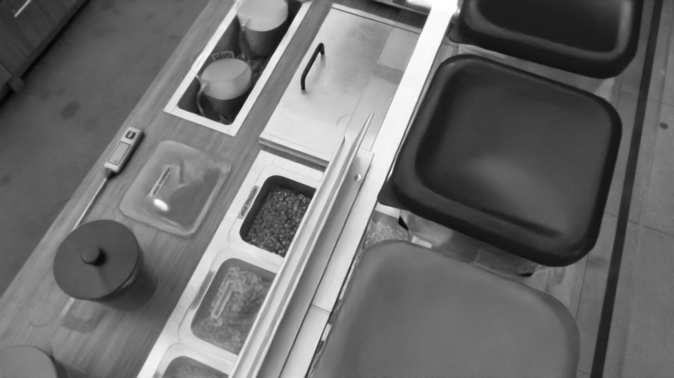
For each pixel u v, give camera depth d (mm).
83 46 2266
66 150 2028
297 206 972
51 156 2015
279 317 331
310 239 392
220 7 1155
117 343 826
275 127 994
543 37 407
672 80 2182
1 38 1959
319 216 421
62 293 863
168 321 840
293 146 971
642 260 1824
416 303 314
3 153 2021
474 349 302
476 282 318
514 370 296
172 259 890
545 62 413
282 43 1105
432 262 324
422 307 313
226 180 959
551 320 308
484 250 385
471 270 322
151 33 2300
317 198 429
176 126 1012
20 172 1983
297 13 1200
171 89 1053
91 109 2115
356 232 434
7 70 2045
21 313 848
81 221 922
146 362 811
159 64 2221
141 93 2152
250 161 977
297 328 387
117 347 824
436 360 299
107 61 2228
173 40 2282
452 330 306
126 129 1009
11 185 1958
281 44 1104
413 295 316
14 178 1972
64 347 824
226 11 1150
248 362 376
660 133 2063
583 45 405
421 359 299
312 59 1022
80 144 2040
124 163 967
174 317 843
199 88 1102
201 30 1124
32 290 865
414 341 304
